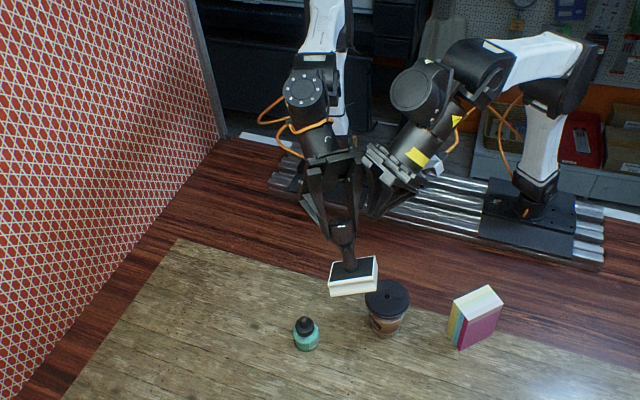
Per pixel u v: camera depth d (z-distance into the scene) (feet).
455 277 3.548
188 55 4.048
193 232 3.987
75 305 3.451
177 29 3.845
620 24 7.035
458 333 3.071
